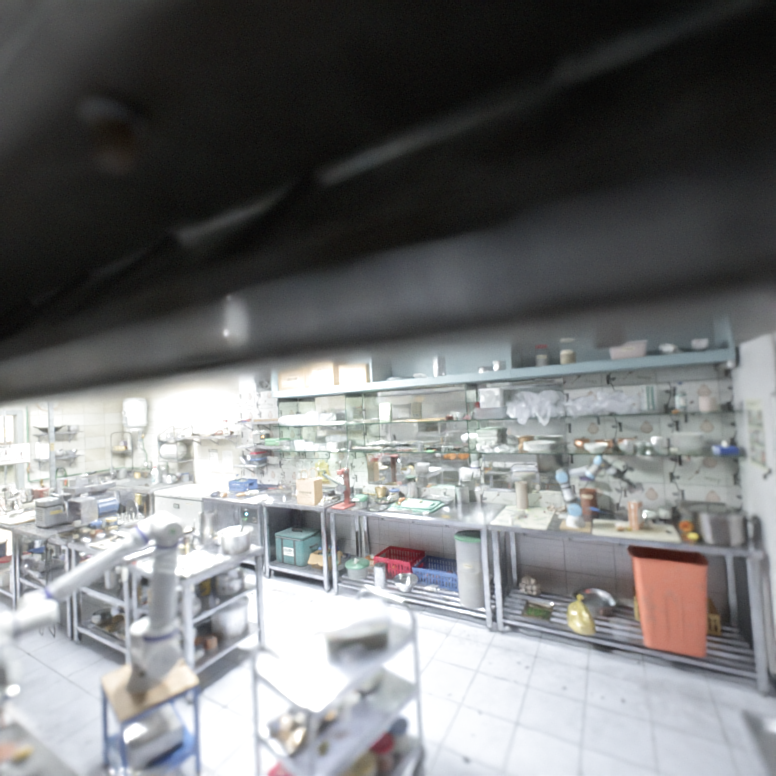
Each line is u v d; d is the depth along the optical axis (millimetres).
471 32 817
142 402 6554
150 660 1856
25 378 1412
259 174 1259
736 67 592
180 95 936
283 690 1581
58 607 3973
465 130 997
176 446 5881
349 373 4224
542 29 819
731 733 2095
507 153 753
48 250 1720
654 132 433
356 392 4425
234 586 2961
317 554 4330
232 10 747
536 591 3405
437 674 2679
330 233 649
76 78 875
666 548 2812
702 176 441
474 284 595
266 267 746
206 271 811
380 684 1972
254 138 1094
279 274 749
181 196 1359
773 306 348
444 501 3835
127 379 876
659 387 3133
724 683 2455
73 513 3631
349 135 1103
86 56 824
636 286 398
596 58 903
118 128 950
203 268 876
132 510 3930
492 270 581
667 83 661
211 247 1207
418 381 3708
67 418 6423
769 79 379
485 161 774
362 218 615
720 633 2695
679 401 2859
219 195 1366
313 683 1616
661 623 2585
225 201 1406
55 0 135
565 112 736
